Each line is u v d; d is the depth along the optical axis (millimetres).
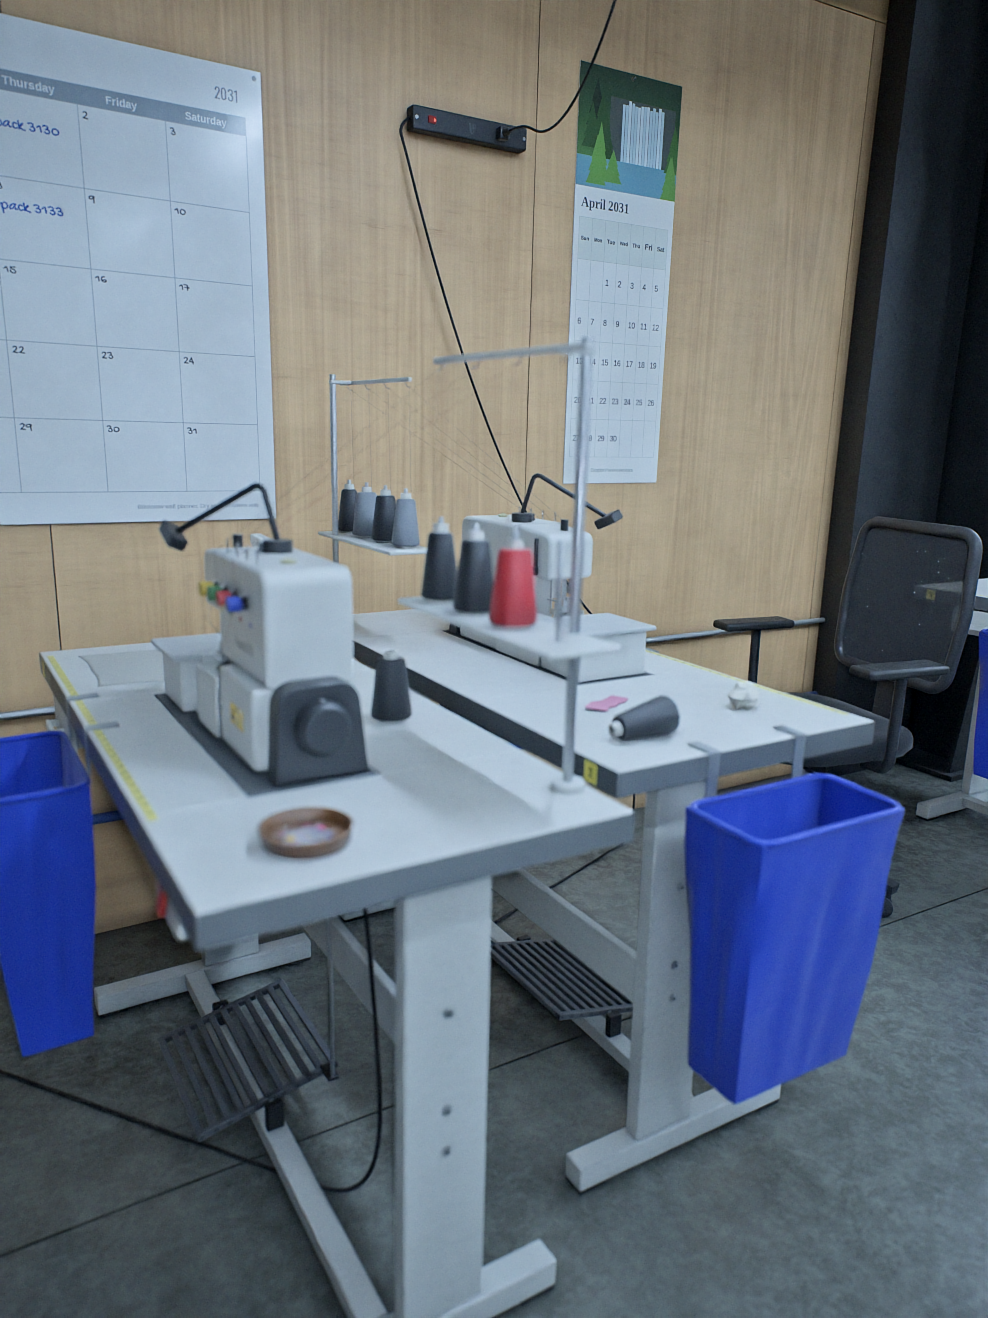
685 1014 1627
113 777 1259
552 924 1793
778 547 3263
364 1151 1660
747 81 2791
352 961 1602
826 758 2381
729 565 3163
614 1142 1625
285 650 1262
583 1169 1567
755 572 3232
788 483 3222
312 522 2393
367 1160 1640
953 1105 1817
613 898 2567
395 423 2452
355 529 2145
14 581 2079
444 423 2523
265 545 1393
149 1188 1575
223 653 1431
